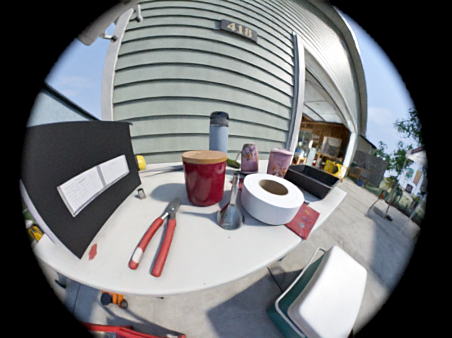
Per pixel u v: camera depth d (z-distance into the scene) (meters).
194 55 0.352
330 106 1.715
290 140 0.835
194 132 0.571
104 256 0.075
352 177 3.345
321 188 0.259
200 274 0.099
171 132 0.526
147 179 0.333
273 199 0.178
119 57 0.186
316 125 4.480
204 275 0.099
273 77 0.539
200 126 0.570
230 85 0.503
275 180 0.257
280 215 0.167
